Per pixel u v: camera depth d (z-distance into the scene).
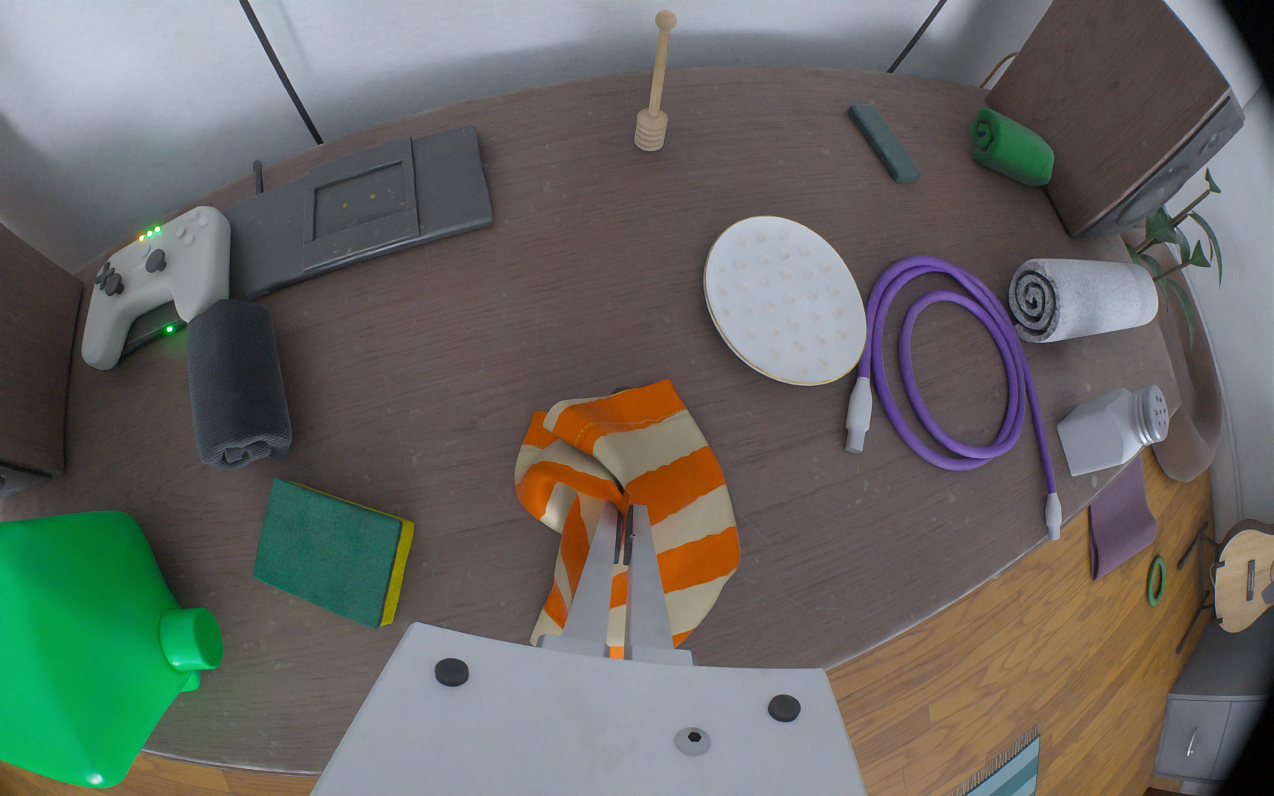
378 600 0.217
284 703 0.219
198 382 0.216
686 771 0.061
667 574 0.221
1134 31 0.123
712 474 0.242
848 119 0.336
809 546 0.247
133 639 0.155
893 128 0.336
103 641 0.139
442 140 0.307
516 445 0.263
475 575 0.244
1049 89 0.263
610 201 0.305
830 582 0.241
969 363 0.277
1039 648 0.655
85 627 0.132
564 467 0.203
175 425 0.264
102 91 0.220
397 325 0.281
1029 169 0.294
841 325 0.277
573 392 0.271
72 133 0.232
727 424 0.266
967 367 0.276
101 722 0.118
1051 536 0.234
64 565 0.136
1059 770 0.542
